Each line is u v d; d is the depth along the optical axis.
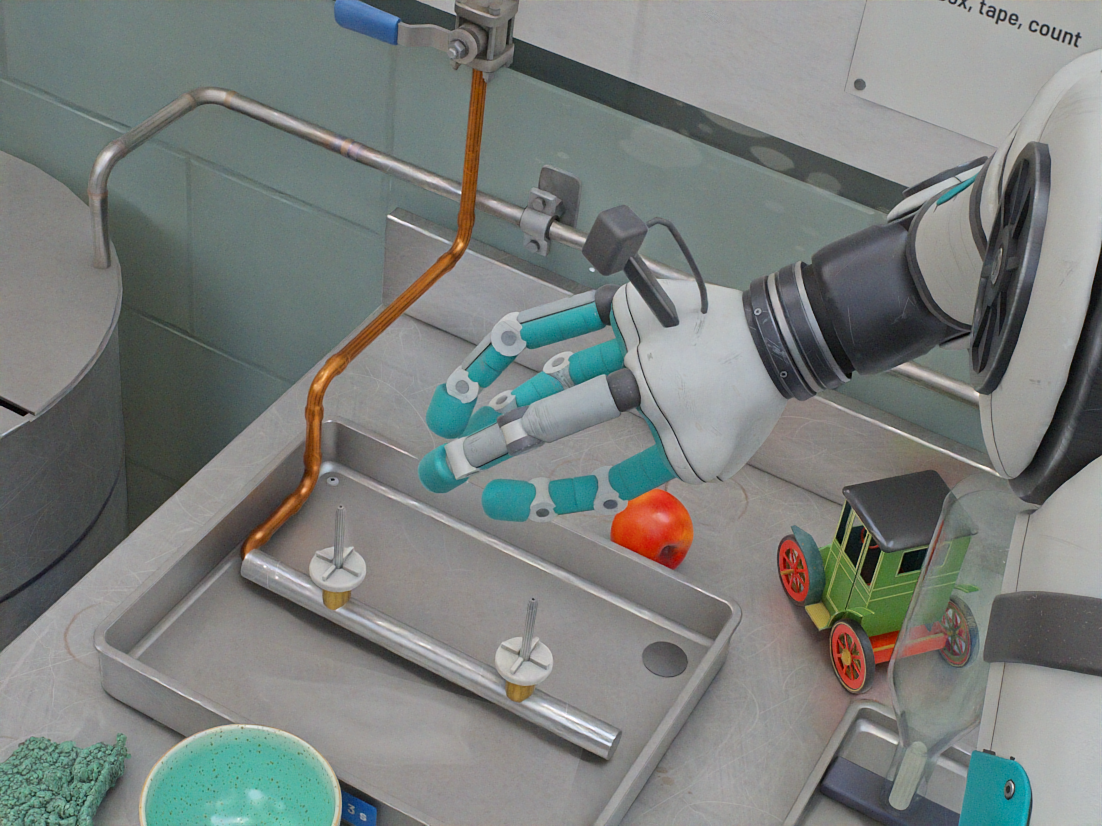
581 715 1.327
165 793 1.215
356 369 1.642
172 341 1.958
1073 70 0.526
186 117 1.764
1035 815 0.374
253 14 1.651
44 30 1.792
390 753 1.318
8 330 1.558
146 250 1.898
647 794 1.325
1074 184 0.382
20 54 1.828
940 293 0.732
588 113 1.532
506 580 1.459
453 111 1.601
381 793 1.230
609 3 1.464
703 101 1.471
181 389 1.996
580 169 1.568
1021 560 0.409
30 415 1.490
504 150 1.597
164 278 1.908
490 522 1.481
